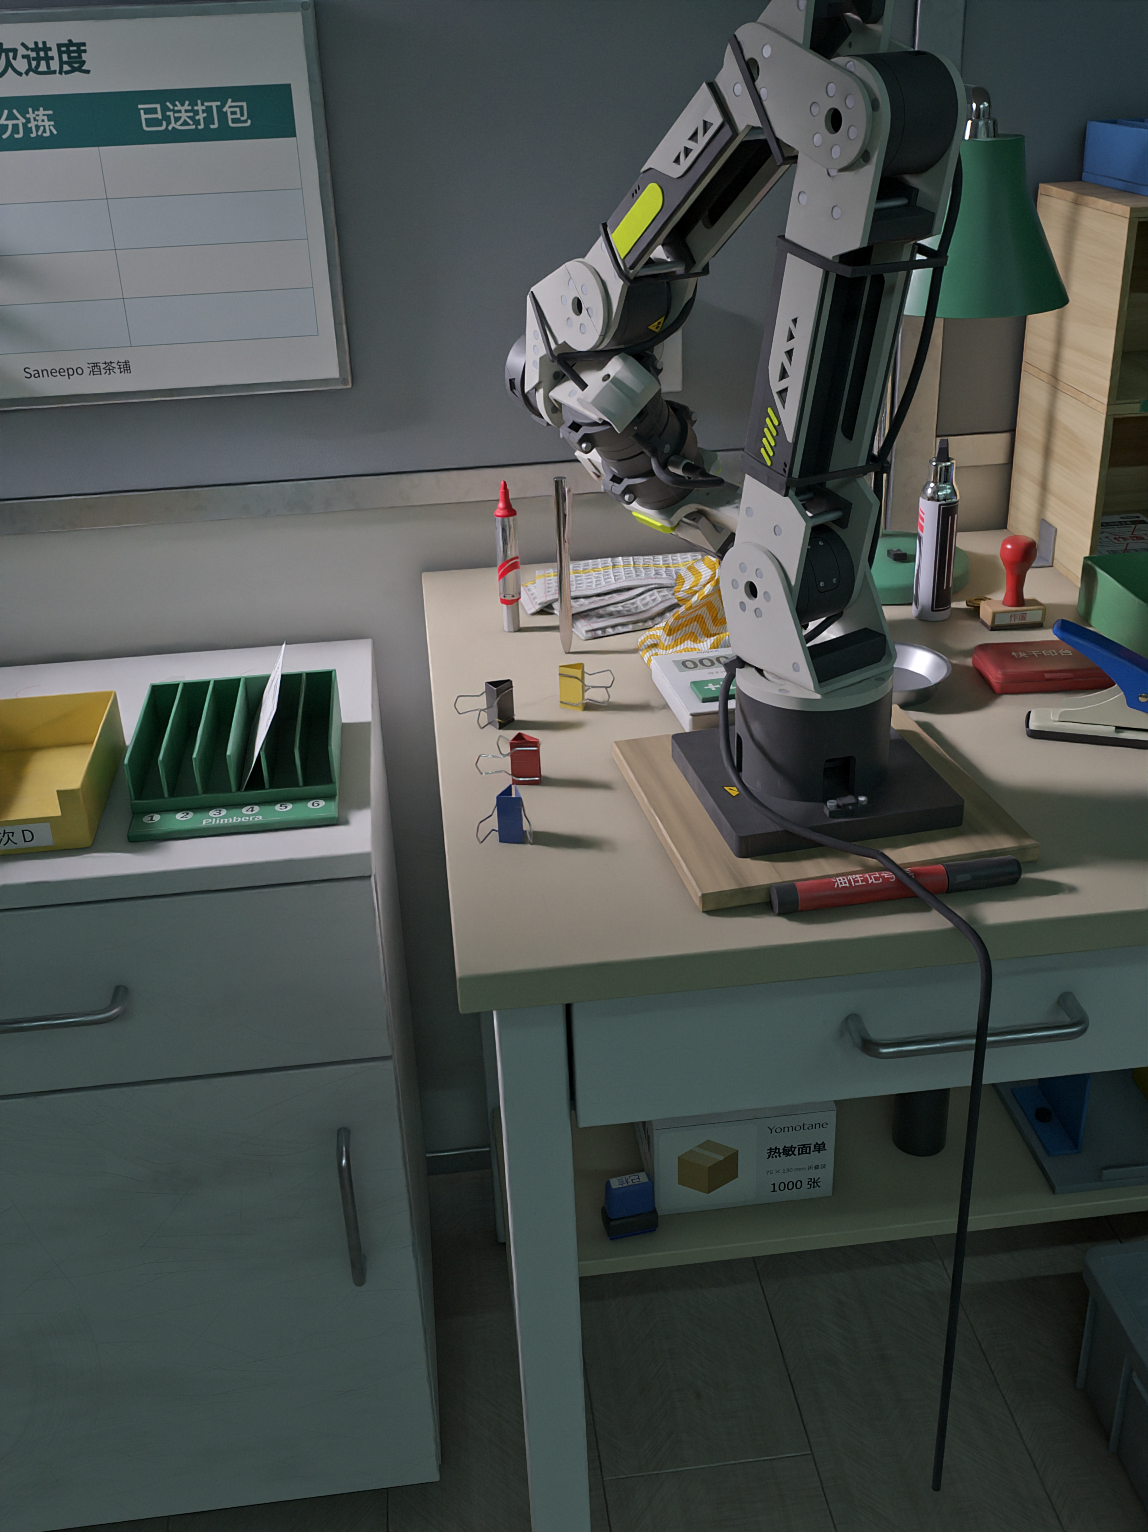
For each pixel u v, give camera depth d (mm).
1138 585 1231
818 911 850
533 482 1367
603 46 1218
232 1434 1281
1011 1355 1512
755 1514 1364
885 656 907
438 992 1601
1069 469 1285
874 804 901
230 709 1222
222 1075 1123
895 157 739
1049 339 1302
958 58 1248
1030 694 1098
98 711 1203
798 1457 1416
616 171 1261
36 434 1299
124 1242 1177
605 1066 876
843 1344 1532
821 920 841
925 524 1199
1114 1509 1356
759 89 772
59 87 1175
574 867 903
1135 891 856
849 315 840
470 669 1177
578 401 979
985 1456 1409
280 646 1396
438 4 1191
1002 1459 1406
